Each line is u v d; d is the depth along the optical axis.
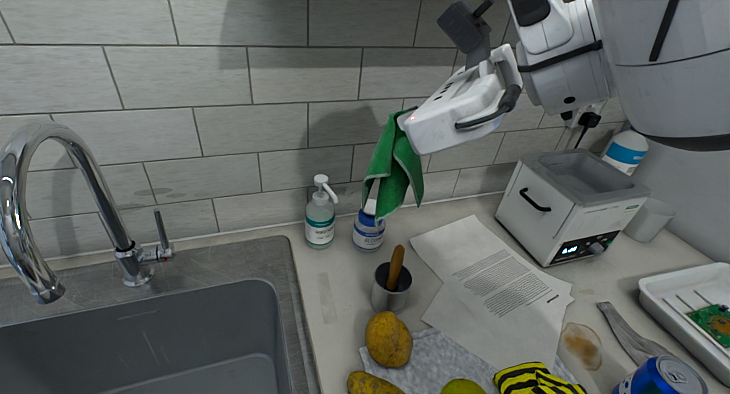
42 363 0.599
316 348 0.548
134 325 0.619
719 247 0.787
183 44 0.504
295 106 0.617
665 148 0.868
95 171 0.484
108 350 0.632
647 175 0.914
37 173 0.548
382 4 0.559
